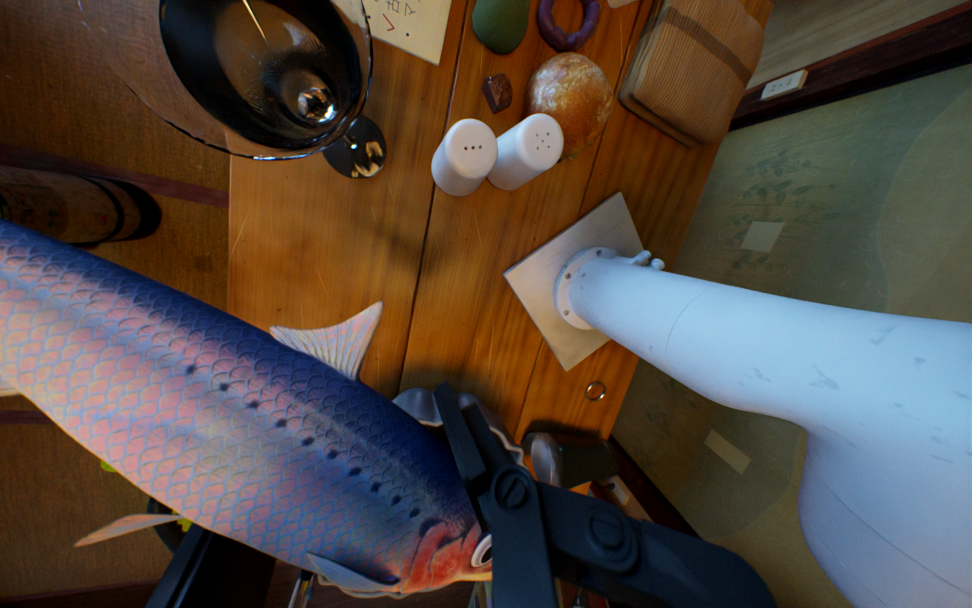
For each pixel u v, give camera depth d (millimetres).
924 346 105
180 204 778
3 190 485
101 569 1000
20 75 642
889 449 102
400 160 269
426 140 270
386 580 74
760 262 903
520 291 331
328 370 76
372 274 291
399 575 75
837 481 125
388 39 238
